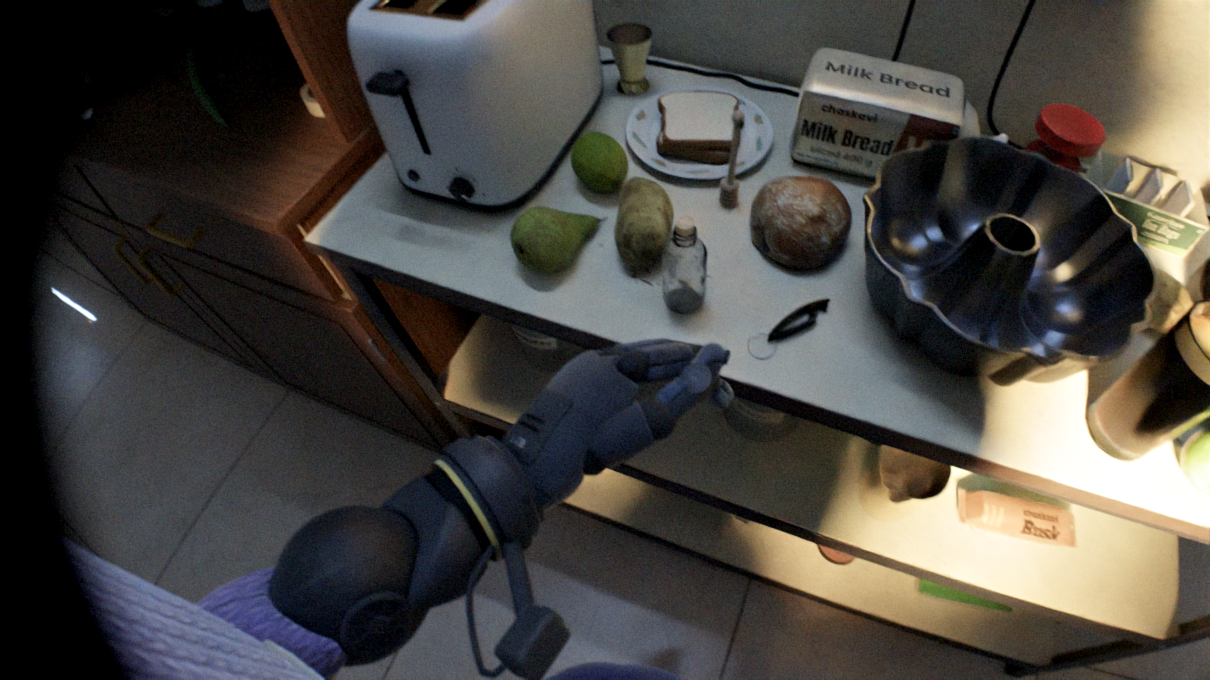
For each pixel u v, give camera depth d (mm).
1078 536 759
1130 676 1046
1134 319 440
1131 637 699
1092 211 517
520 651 215
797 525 771
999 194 568
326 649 212
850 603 1024
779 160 655
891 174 537
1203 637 627
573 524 1225
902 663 1078
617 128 683
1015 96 654
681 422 851
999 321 504
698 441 835
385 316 689
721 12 704
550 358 861
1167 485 441
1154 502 433
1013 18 588
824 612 1133
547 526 1221
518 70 512
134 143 671
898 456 763
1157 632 682
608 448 291
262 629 205
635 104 710
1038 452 458
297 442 1310
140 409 1340
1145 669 1051
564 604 1134
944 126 553
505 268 558
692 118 644
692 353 329
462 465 266
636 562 1184
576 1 575
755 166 648
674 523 1102
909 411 479
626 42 705
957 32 623
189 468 1259
